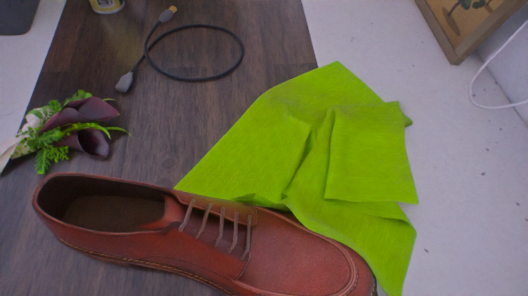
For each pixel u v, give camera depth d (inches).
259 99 18.24
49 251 13.67
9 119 17.26
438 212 14.92
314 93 18.54
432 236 14.32
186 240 10.28
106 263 13.45
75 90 18.39
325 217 14.57
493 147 16.87
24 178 15.43
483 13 18.12
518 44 18.13
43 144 15.67
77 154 16.18
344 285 11.53
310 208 14.73
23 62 19.50
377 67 19.83
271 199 14.61
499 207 15.11
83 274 13.21
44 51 20.04
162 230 10.20
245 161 16.07
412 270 13.54
